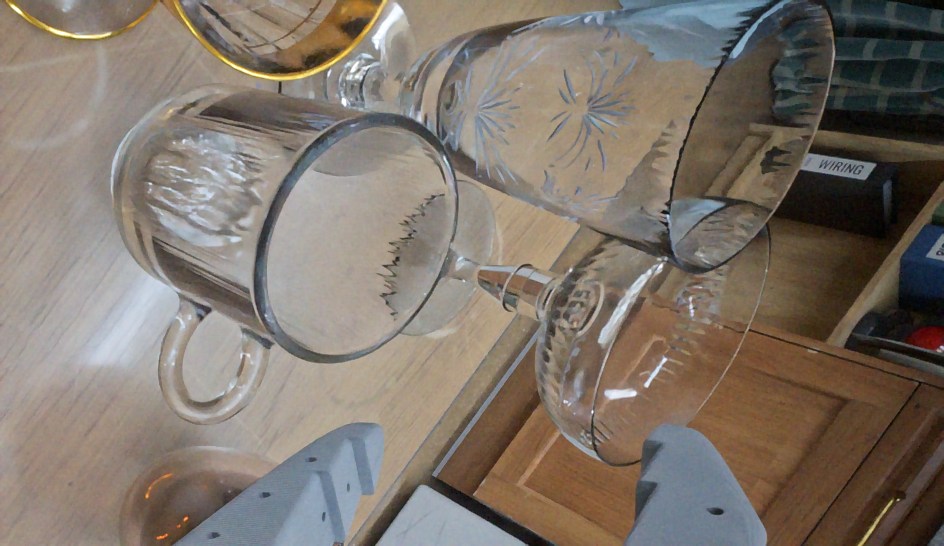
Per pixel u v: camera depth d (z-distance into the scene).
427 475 1.943
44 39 0.256
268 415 0.398
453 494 2.062
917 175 1.906
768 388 1.556
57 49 0.259
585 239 1.902
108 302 0.313
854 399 1.465
